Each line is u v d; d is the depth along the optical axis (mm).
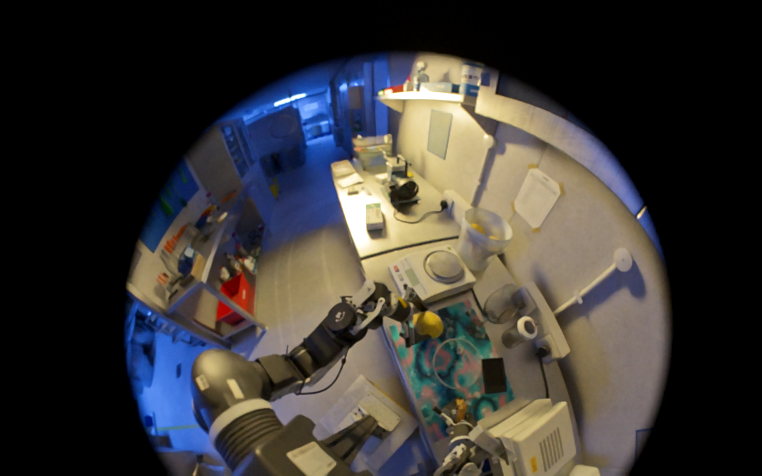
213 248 745
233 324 1226
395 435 754
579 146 88
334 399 1240
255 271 1411
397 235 737
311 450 159
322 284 1605
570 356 503
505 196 553
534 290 527
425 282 577
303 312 1496
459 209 713
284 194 2385
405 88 411
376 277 650
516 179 456
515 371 528
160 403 913
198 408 115
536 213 459
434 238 736
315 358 380
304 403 1214
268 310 1501
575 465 361
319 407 1211
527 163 368
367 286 375
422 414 483
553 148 239
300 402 1215
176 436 819
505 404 488
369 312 433
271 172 2729
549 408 364
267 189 1887
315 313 1494
